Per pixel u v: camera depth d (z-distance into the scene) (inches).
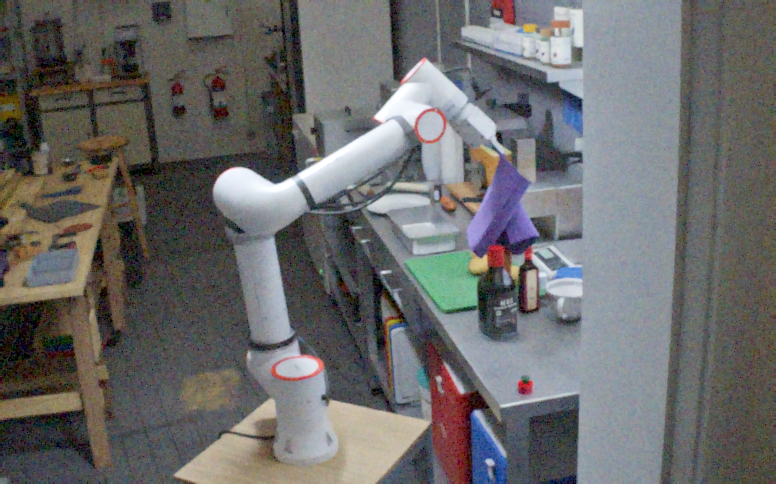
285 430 78.15
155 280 206.39
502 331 84.79
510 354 82.25
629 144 39.65
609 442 45.69
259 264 78.24
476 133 81.58
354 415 86.13
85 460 132.95
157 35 307.68
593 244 44.90
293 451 77.95
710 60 32.25
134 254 201.34
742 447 36.95
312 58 212.55
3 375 134.93
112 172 176.89
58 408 129.44
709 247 34.18
